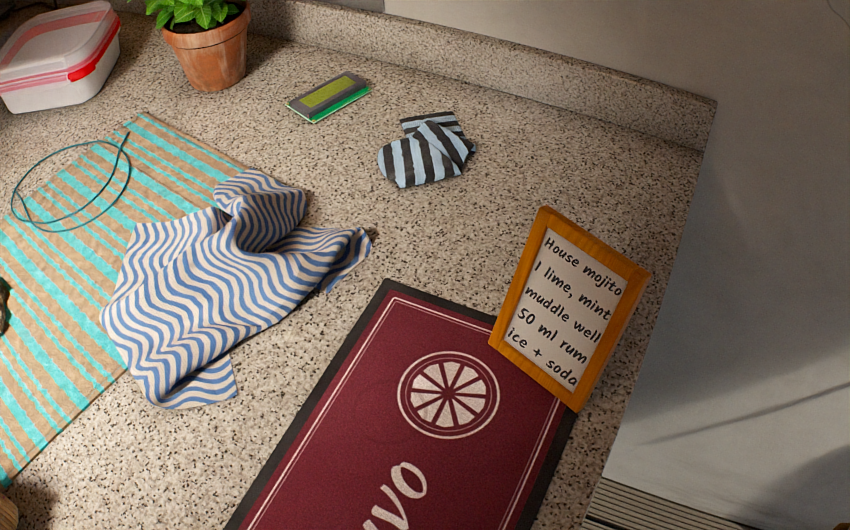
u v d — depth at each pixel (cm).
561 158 81.6
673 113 80.4
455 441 57.8
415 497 54.6
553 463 56.2
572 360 58.1
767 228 86.9
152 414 60.2
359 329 65.8
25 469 55.8
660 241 72.6
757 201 84.9
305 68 95.6
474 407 59.9
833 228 81.0
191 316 66.4
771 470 122.5
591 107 85.6
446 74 92.5
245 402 61.1
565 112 87.5
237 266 66.0
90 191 79.8
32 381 61.8
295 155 83.1
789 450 115.8
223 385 62.1
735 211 87.9
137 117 89.3
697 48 74.7
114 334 65.1
